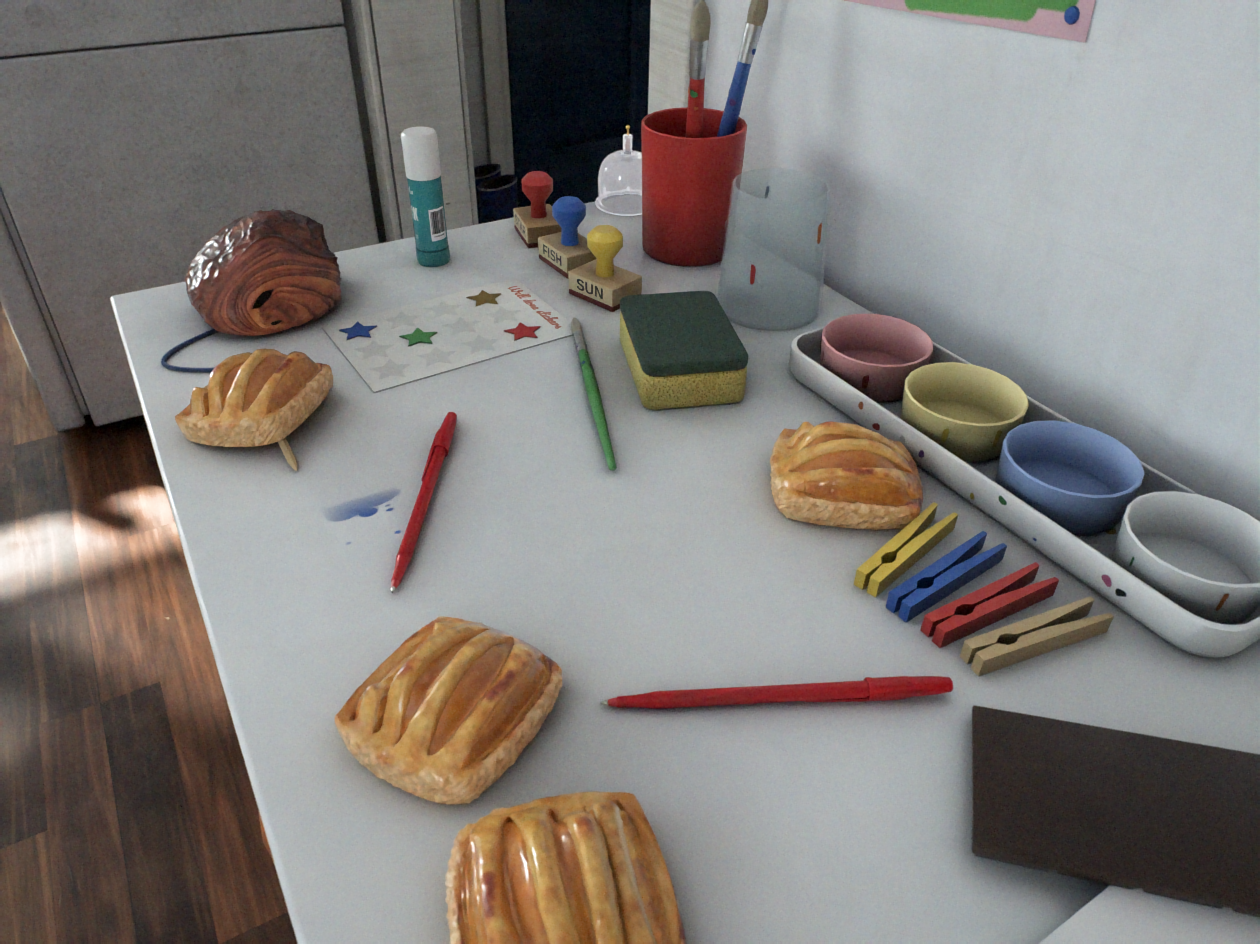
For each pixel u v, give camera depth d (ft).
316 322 2.140
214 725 4.106
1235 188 1.501
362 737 1.161
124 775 3.897
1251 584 1.325
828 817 1.136
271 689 1.284
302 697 1.274
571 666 1.324
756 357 2.035
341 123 5.523
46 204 4.985
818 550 1.529
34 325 5.267
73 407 5.615
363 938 1.012
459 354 2.023
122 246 5.280
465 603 1.421
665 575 1.476
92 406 5.666
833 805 1.149
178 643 4.489
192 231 5.424
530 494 1.638
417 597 1.431
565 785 1.168
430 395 1.895
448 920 0.990
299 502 1.613
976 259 1.996
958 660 1.341
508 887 0.971
